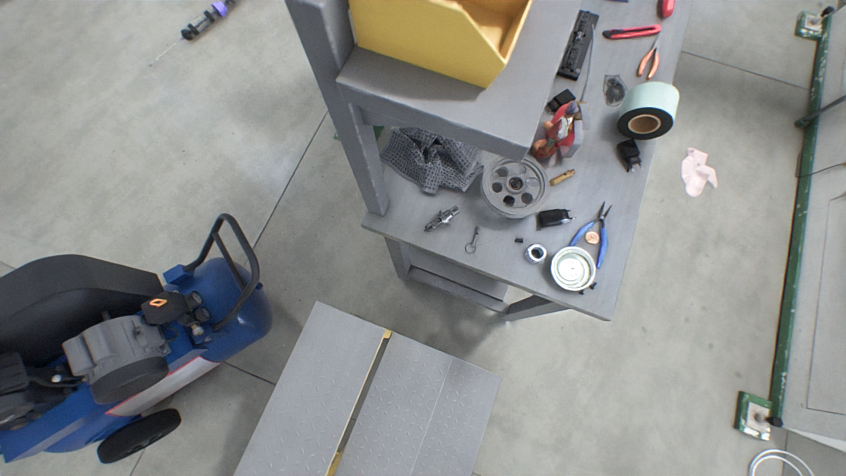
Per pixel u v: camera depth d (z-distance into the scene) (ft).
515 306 4.232
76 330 3.287
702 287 5.179
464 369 4.265
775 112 5.945
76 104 6.010
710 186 5.596
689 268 5.253
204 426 4.707
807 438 4.657
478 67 1.093
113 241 5.377
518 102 1.151
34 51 6.297
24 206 5.528
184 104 6.006
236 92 6.066
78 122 5.918
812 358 4.460
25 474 4.563
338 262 5.286
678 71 6.163
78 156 5.753
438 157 2.672
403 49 1.143
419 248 2.598
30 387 3.104
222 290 3.776
